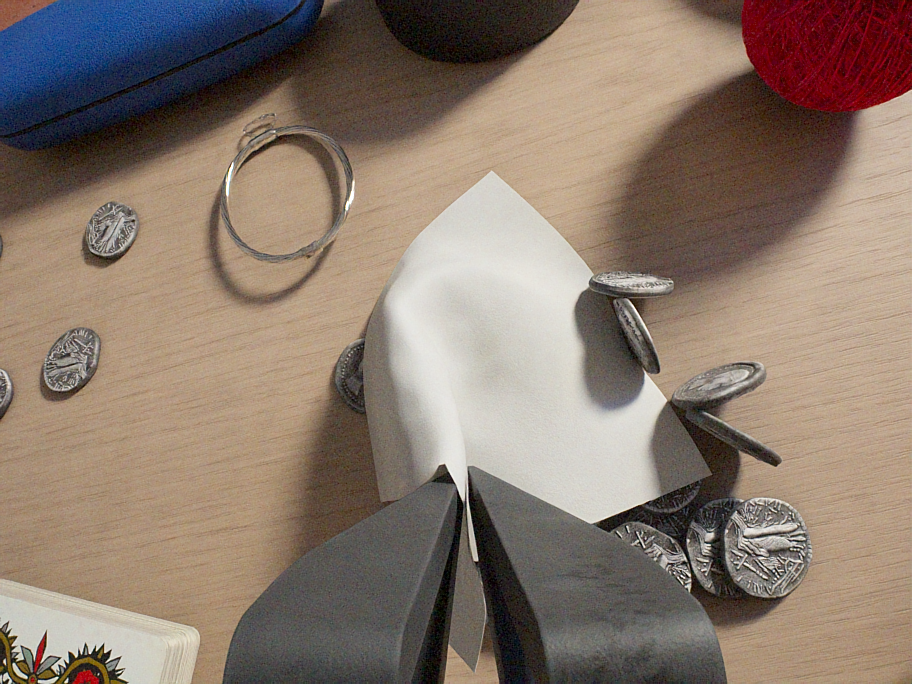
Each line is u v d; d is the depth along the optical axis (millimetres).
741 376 160
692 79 209
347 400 198
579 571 80
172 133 257
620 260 195
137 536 204
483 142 220
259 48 236
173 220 242
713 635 66
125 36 225
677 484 164
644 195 200
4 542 215
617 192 202
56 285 246
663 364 182
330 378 205
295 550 190
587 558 84
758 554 155
